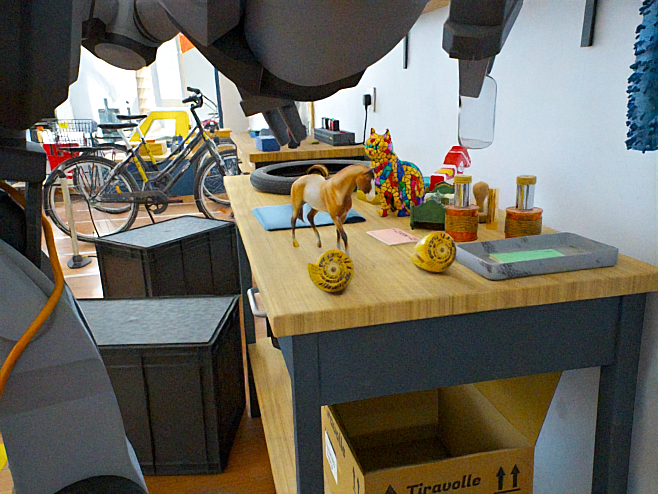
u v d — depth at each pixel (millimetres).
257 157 1956
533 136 1090
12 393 588
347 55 338
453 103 1405
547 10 1024
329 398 762
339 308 701
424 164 1616
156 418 1686
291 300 731
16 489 628
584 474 1049
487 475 963
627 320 829
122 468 678
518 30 1113
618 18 867
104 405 650
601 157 919
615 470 897
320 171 1541
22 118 521
